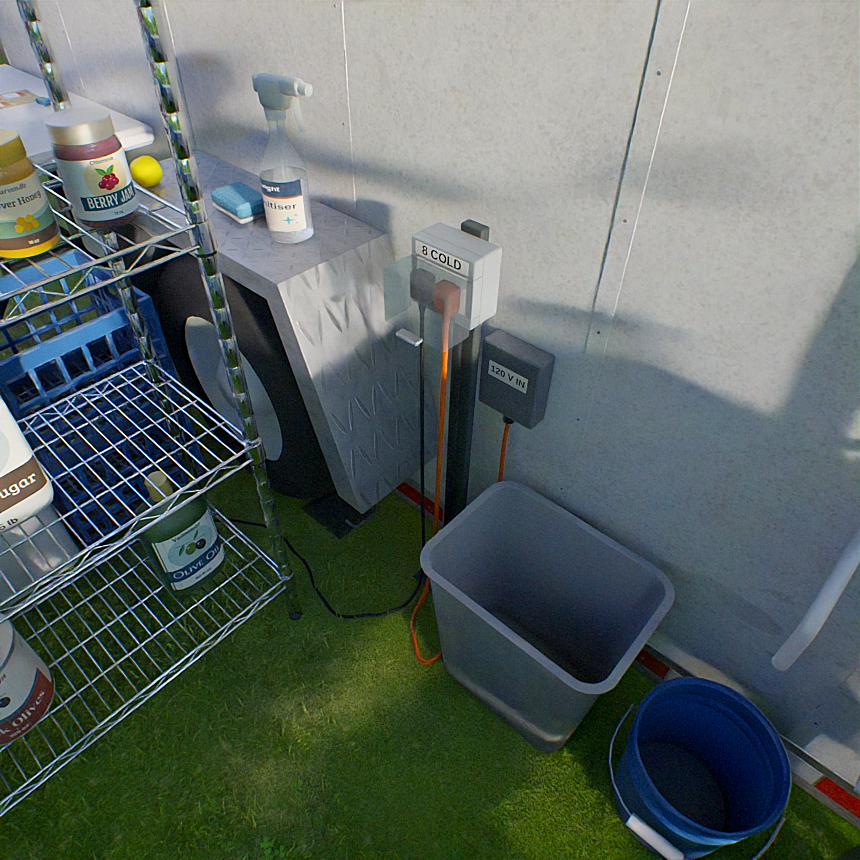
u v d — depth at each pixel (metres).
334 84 1.054
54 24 1.628
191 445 1.595
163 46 0.632
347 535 1.561
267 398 1.430
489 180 0.939
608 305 0.907
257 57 1.151
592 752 1.193
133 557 1.499
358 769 1.164
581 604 1.210
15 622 1.366
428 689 1.279
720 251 0.759
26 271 1.394
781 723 1.102
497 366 1.061
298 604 1.366
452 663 1.244
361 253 1.108
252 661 1.315
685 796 1.133
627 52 0.714
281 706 1.247
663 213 0.783
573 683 0.906
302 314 1.046
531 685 1.030
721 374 0.842
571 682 0.907
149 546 1.133
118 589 1.434
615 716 1.245
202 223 0.760
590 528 1.114
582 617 1.226
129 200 0.738
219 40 1.200
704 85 0.678
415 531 1.574
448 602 1.072
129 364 1.590
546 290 0.972
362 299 1.129
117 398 1.366
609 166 0.800
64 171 0.692
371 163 1.091
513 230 0.957
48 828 1.078
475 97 0.882
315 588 1.439
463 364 1.052
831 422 0.771
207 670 1.298
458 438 1.171
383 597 1.435
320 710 1.243
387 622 1.389
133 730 1.205
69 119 0.674
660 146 0.744
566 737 1.120
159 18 0.618
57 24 1.617
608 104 0.760
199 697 1.256
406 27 0.899
